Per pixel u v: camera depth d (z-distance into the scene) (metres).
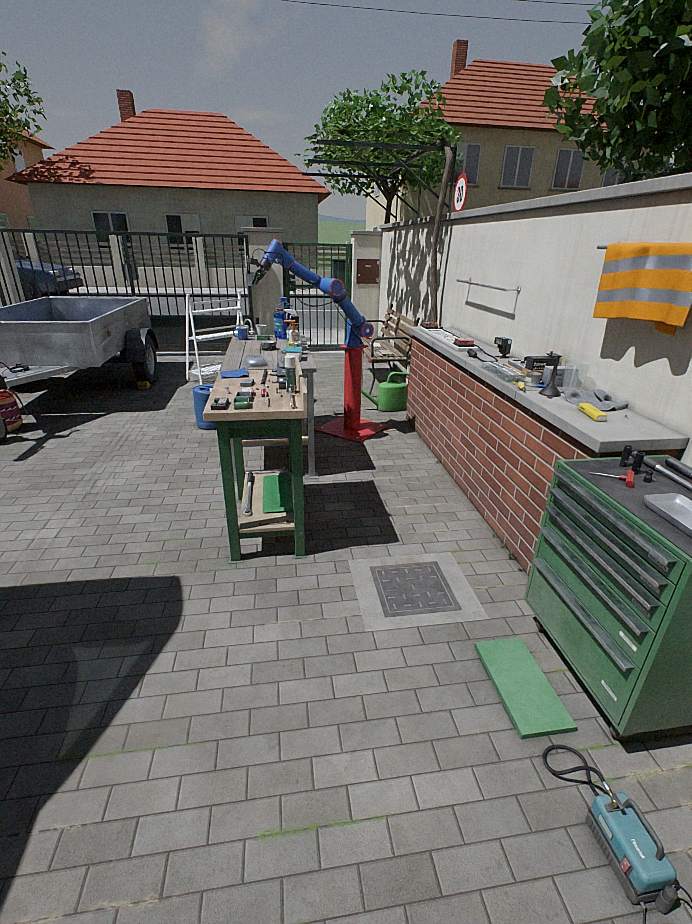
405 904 1.152
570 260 2.418
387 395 4.499
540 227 2.671
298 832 1.288
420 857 1.242
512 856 1.248
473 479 2.922
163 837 1.271
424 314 4.797
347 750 1.501
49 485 3.065
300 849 1.252
